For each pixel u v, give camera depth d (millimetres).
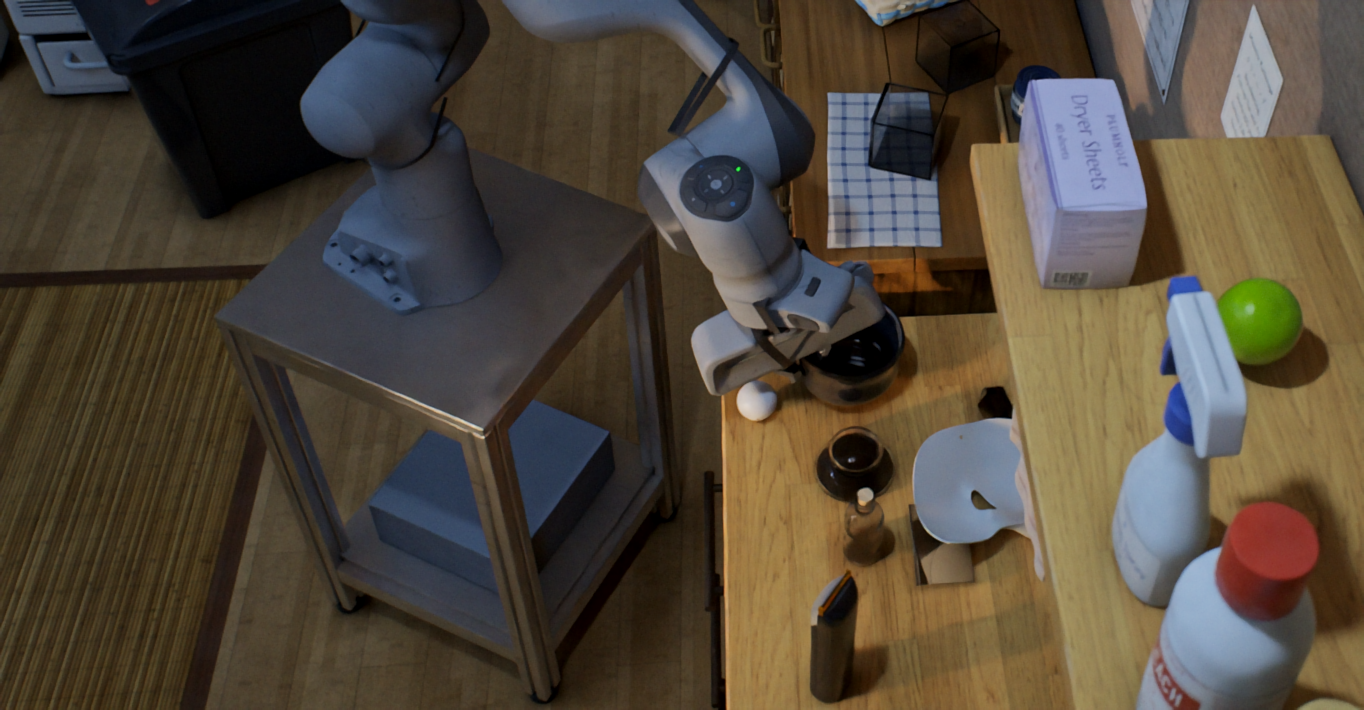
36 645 2272
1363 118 1189
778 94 1497
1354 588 949
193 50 2619
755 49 3387
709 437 2641
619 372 2723
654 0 1444
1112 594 931
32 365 2625
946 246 1782
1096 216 1052
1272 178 1209
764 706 1414
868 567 1528
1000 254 1125
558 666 2319
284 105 2855
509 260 1969
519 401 1850
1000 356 1735
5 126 3020
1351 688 900
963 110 1954
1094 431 1017
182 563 2386
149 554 2392
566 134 3143
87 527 2416
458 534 2184
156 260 2812
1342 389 1062
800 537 1545
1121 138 1101
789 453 1616
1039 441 1007
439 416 1801
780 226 1431
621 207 2053
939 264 1776
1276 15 1373
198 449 2535
